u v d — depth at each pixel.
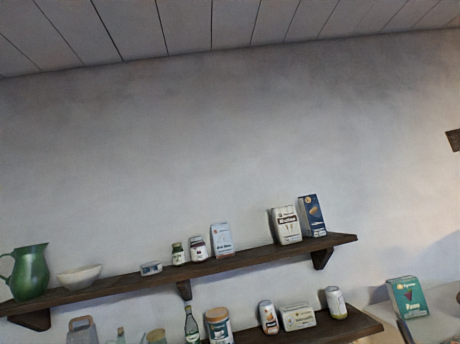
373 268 1.051
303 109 1.218
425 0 1.174
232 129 1.163
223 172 1.108
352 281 1.031
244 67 1.254
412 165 1.189
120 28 1.007
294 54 1.298
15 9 0.829
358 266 1.049
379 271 1.050
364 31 1.337
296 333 0.844
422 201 1.145
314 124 1.202
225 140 1.147
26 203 1.009
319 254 0.951
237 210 1.070
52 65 1.135
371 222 1.101
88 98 1.150
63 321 0.912
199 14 1.018
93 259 0.975
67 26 0.941
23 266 0.808
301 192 1.112
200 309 0.960
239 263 0.807
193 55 1.250
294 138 1.175
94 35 1.013
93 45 1.066
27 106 1.117
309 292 1.006
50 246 0.975
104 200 1.037
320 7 1.102
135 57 1.200
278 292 0.998
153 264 0.872
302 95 1.238
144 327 0.928
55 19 0.899
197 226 1.039
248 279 1.002
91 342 0.775
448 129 1.255
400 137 1.223
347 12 1.165
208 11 1.011
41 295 0.827
